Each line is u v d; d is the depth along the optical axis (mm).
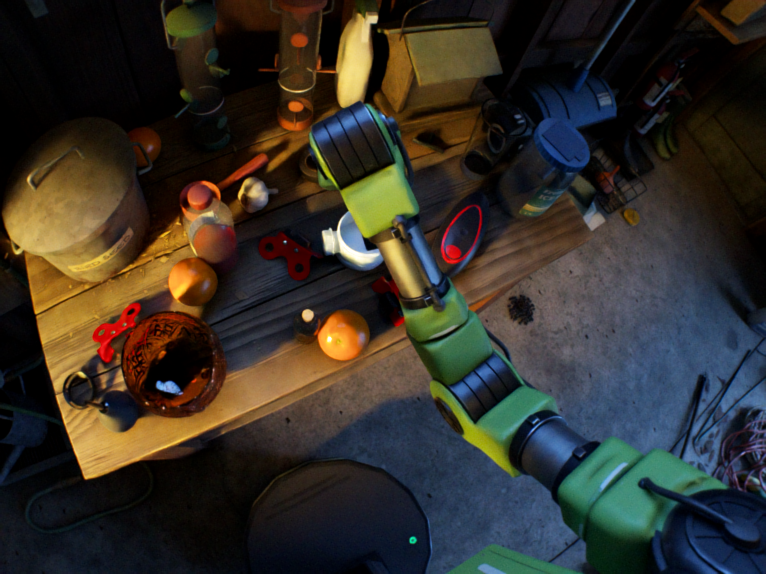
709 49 1817
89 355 661
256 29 850
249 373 686
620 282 1786
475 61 775
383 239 428
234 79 959
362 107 385
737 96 1884
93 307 690
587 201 1781
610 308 1733
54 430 1283
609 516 255
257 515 1099
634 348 1681
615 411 1573
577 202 1730
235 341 700
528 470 386
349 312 670
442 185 848
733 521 189
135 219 664
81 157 567
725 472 1486
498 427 415
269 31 872
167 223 756
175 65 829
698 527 202
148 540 1239
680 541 203
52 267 703
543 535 1377
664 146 2107
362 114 382
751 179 1980
